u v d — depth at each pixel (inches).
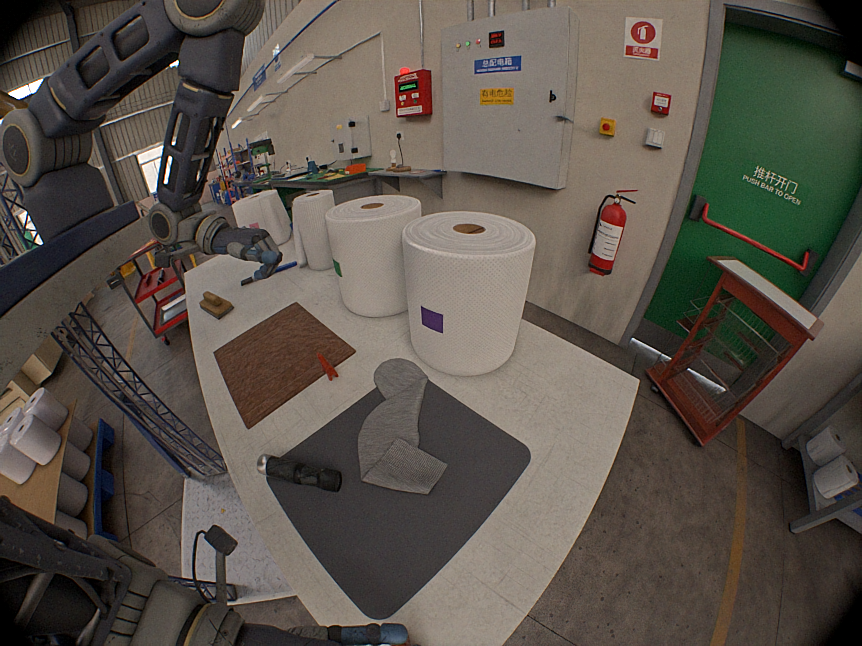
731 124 23.15
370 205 21.00
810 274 21.44
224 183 259.13
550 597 24.09
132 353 64.31
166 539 26.10
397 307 22.53
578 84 37.09
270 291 27.27
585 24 27.61
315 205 25.24
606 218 45.22
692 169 30.92
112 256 8.75
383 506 11.29
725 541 21.46
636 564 24.58
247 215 33.02
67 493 18.12
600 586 23.63
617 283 55.49
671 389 44.48
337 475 11.72
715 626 12.20
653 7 17.72
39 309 4.03
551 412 15.10
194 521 25.45
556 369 17.69
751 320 35.61
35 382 41.48
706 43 15.97
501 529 10.22
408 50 55.14
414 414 14.91
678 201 36.12
